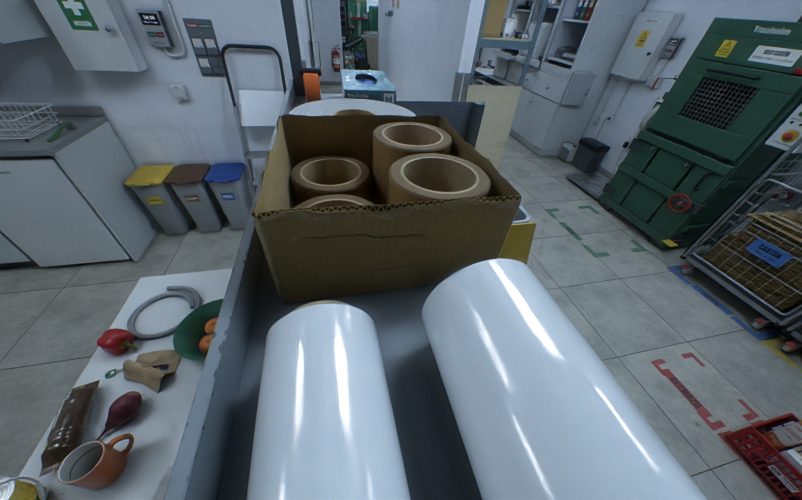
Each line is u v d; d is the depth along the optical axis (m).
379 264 0.273
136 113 2.034
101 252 2.048
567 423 0.127
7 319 1.752
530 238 0.795
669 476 0.114
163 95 2.000
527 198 3.324
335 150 0.424
